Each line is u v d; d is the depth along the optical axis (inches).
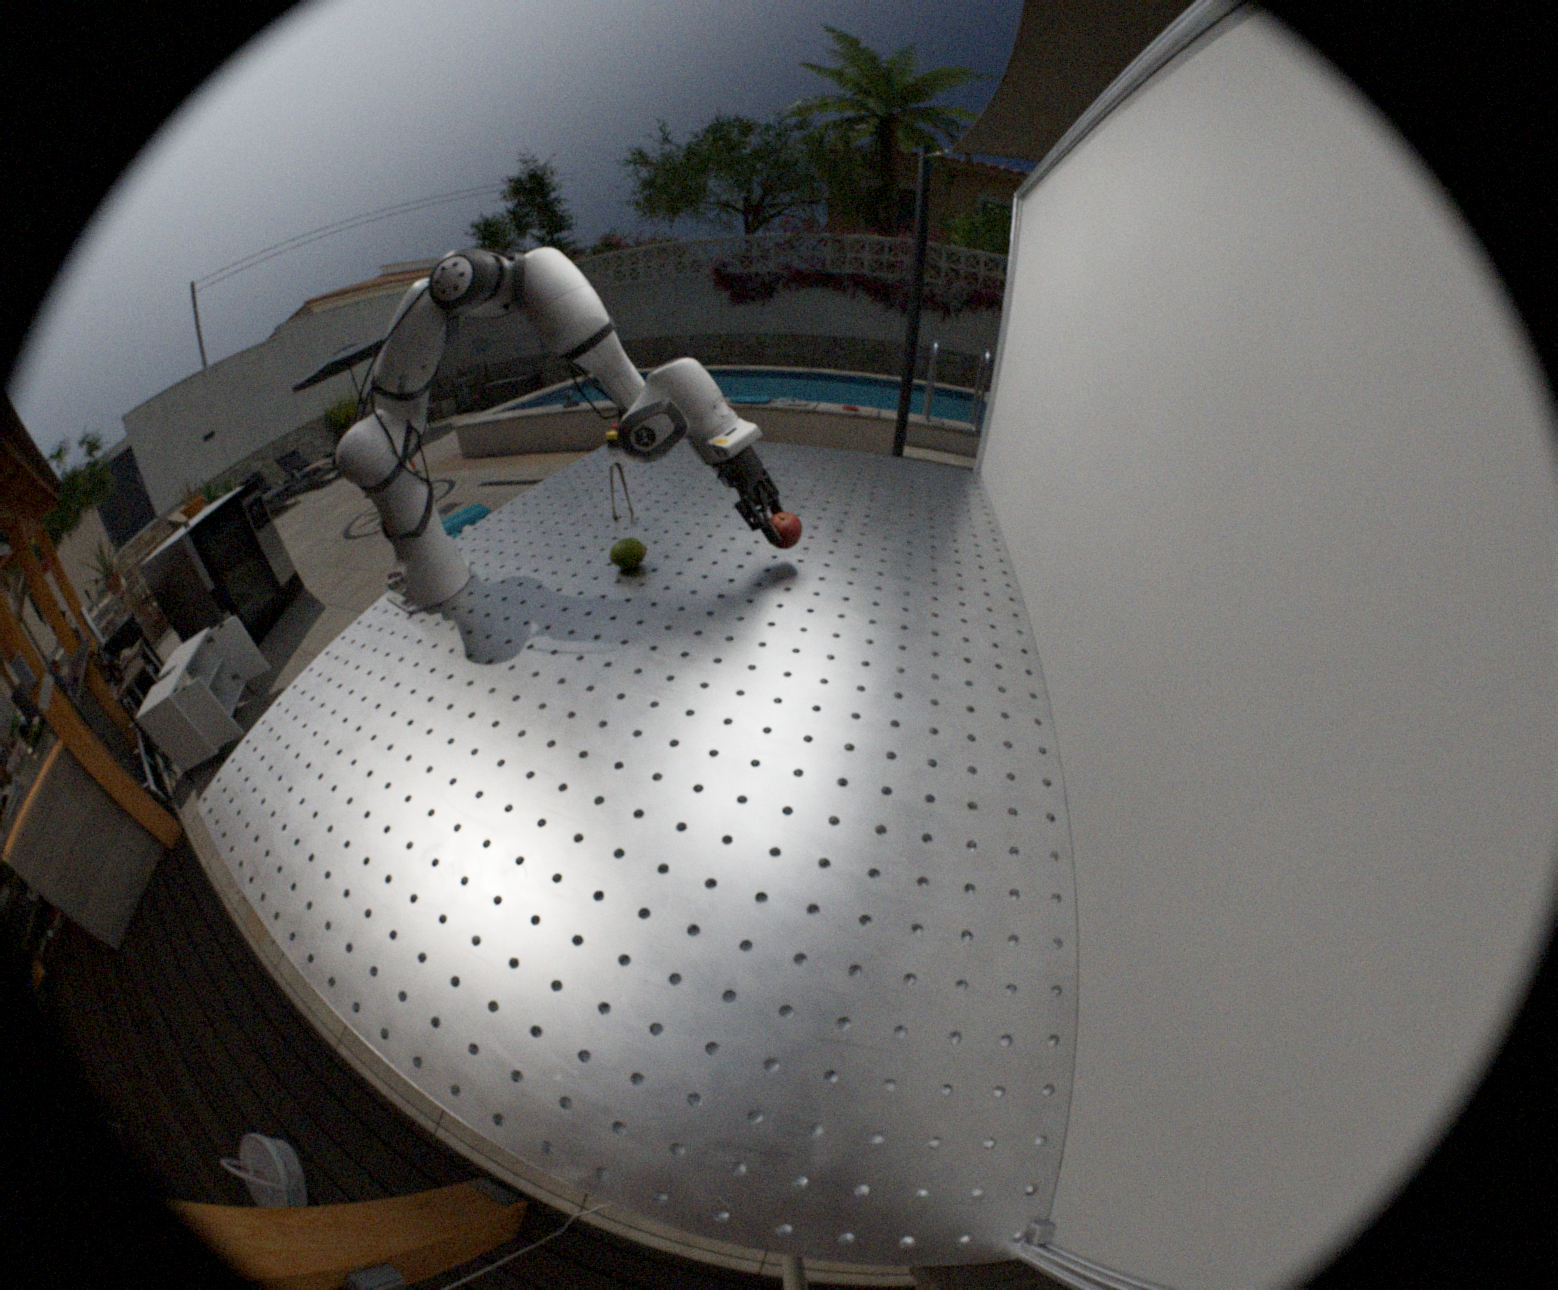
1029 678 24.31
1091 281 17.13
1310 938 3.90
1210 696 9.86
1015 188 224.27
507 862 15.76
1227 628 9.37
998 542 36.95
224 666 55.37
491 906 14.26
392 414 20.91
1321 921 3.80
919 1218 6.48
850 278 210.09
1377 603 3.84
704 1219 6.68
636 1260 15.47
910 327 84.79
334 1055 23.25
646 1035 11.52
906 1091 10.13
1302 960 3.84
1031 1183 6.71
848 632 26.99
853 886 15.90
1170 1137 4.24
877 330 236.06
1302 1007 3.20
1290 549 6.68
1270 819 6.40
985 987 12.63
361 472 19.27
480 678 23.54
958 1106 9.50
